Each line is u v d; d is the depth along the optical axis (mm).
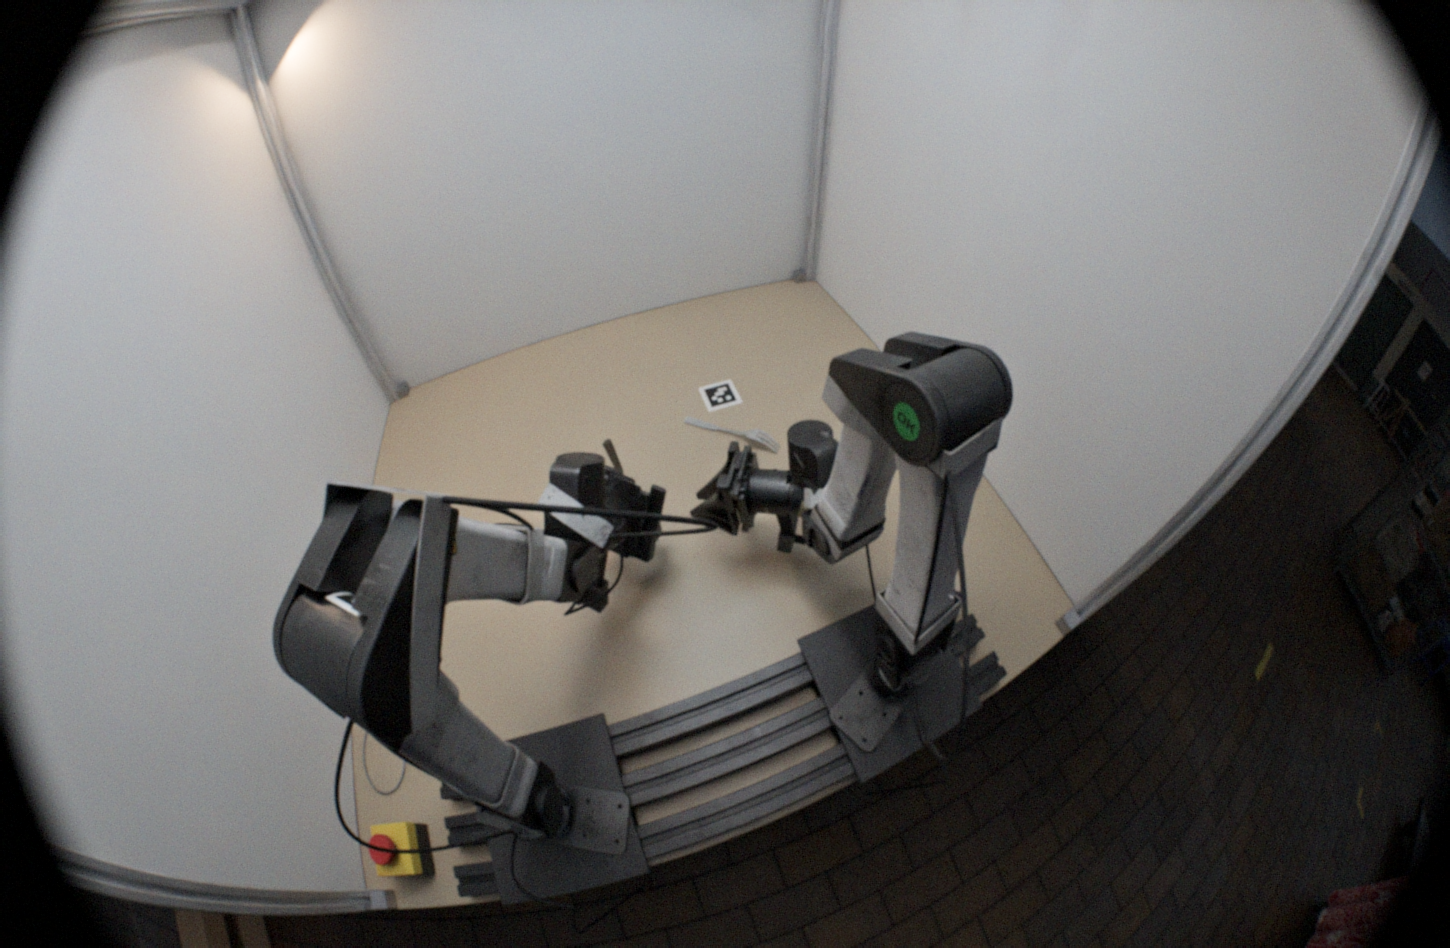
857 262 991
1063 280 506
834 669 545
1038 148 457
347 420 717
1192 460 379
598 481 475
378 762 465
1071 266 485
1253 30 119
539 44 582
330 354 675
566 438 848
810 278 1207
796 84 813
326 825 341
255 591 375
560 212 848
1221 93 193
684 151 855
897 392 294
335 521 196
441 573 208
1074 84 358
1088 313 484
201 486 306
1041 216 501
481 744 273
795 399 910
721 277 1130
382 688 162
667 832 434
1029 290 571
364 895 318
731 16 662
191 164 241
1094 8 272
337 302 704
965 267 684
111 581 143
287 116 420
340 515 198
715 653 605
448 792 429
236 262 382
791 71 787
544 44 586
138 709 137
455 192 714
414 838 384
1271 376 254
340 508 201
